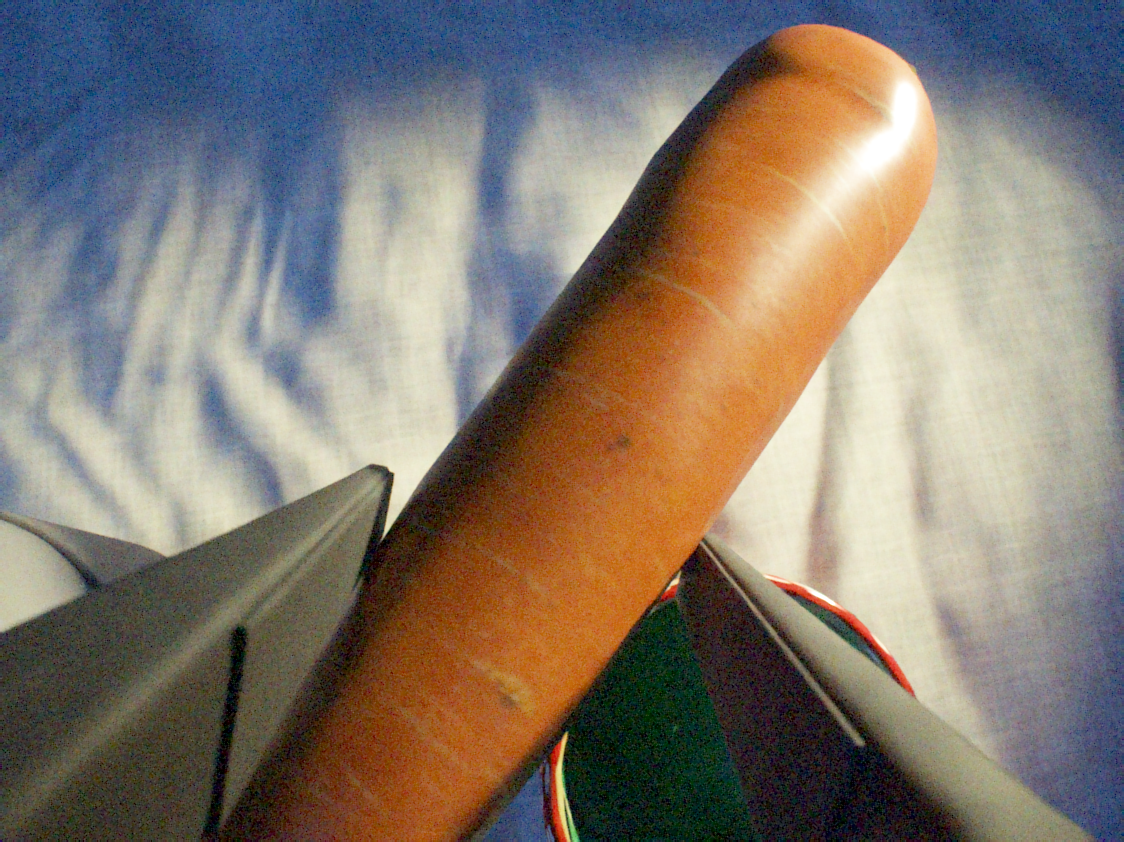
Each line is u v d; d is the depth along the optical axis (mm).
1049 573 264
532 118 300
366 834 96
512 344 275
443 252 282
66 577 142
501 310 278
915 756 64
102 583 150
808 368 145
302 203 284
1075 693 254
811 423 274
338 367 268
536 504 115
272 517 91
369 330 273
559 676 109
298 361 268
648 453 119
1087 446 278
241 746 69
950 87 317
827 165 148
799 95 158
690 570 131
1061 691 254
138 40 299
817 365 152
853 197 149
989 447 276
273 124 292
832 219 145
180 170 285
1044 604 261
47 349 263
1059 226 303
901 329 286
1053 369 286
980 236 299
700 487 124
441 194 289
